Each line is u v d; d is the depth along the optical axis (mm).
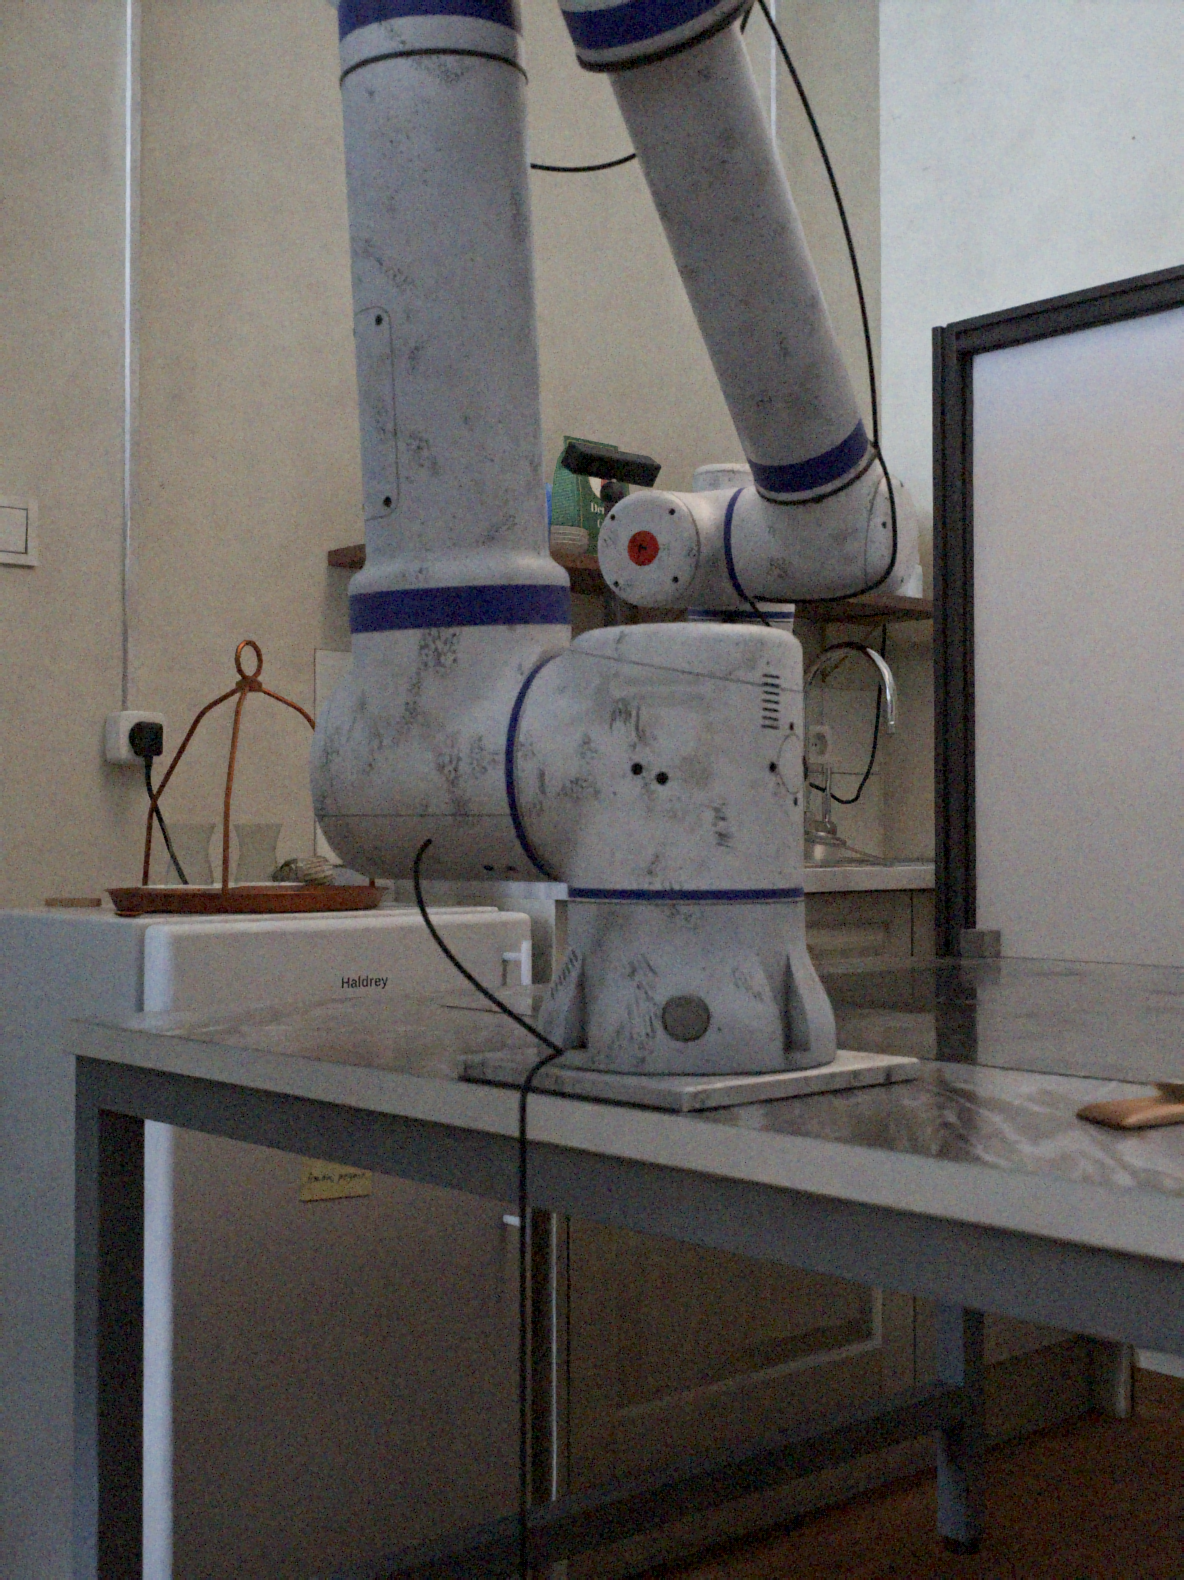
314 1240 2009
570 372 2968
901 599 3167
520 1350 1140
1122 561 2347
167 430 2493
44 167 2384
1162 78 3043
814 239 3360
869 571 1525
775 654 1200
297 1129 1396
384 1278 2069
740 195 1340
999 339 2444
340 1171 2032
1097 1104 1076
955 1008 1734
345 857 1333
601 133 3022
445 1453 2120
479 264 1262
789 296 1395
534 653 1274
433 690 1260
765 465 1491
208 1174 1926
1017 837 2459
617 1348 2301
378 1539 2057
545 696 1235
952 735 2491
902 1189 959
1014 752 2464
